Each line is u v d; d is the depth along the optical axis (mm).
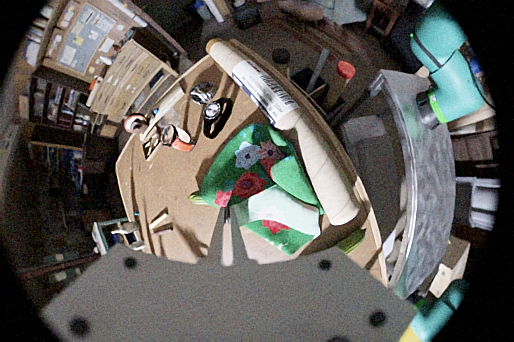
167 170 330
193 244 295
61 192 965
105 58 605
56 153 704
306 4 617
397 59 486
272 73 260
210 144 292
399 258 182
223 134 284
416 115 170
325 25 845
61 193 953
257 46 1095
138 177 379
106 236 1568
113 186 1865
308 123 184
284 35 1009
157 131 332
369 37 648
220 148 284
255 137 253
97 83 686
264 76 206
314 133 179
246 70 214
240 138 262
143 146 358
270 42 1054
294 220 215
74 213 1086
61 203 867
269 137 225
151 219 350
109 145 1674
